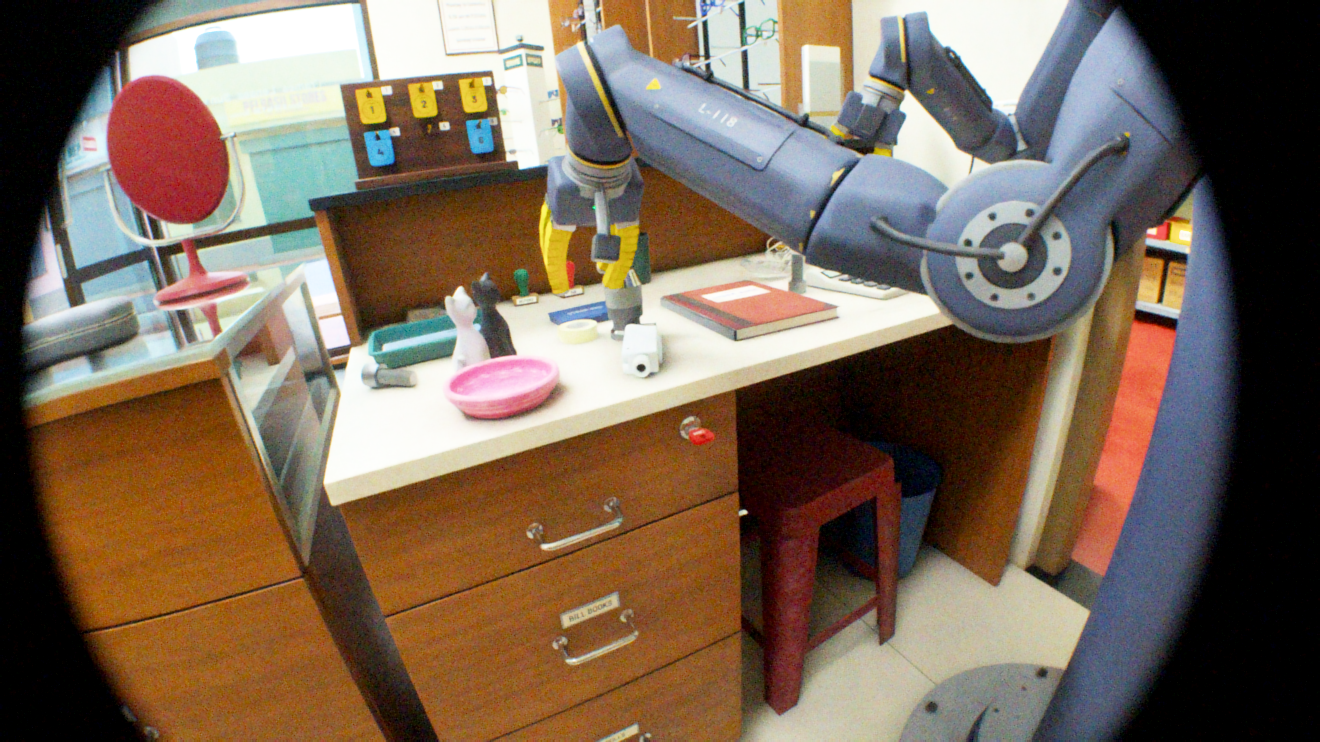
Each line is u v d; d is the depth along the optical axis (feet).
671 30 5.802
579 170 1.627
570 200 1.691
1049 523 3.781
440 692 1.914
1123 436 5.417
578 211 1.737
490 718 2.053
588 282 3.627
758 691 3.328
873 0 3.930
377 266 3.058
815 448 3.283
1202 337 1.341
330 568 1.869
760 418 4.665
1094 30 1.919
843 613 3.836
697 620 2.368
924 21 2.125
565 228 1.793
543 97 9.568
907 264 1.045
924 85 2.351
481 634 1.909
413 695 2.634
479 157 3.051
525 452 1.759
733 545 2.311
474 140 2.959
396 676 2.391
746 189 1.215
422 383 2.145
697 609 2.344
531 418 1.731
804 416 3.687
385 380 2.114
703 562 2.266
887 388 4.455
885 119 2.372
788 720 3.108
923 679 3.222
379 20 9.043
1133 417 5.745
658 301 3.008
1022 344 3.265
